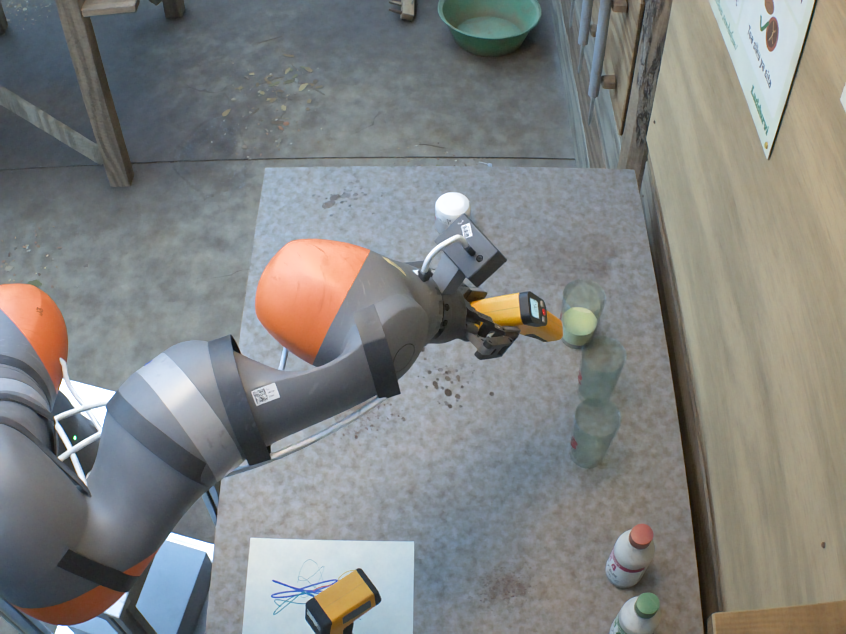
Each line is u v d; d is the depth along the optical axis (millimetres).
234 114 3127
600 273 1671
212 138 3059
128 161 2910
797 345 1049
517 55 3285
